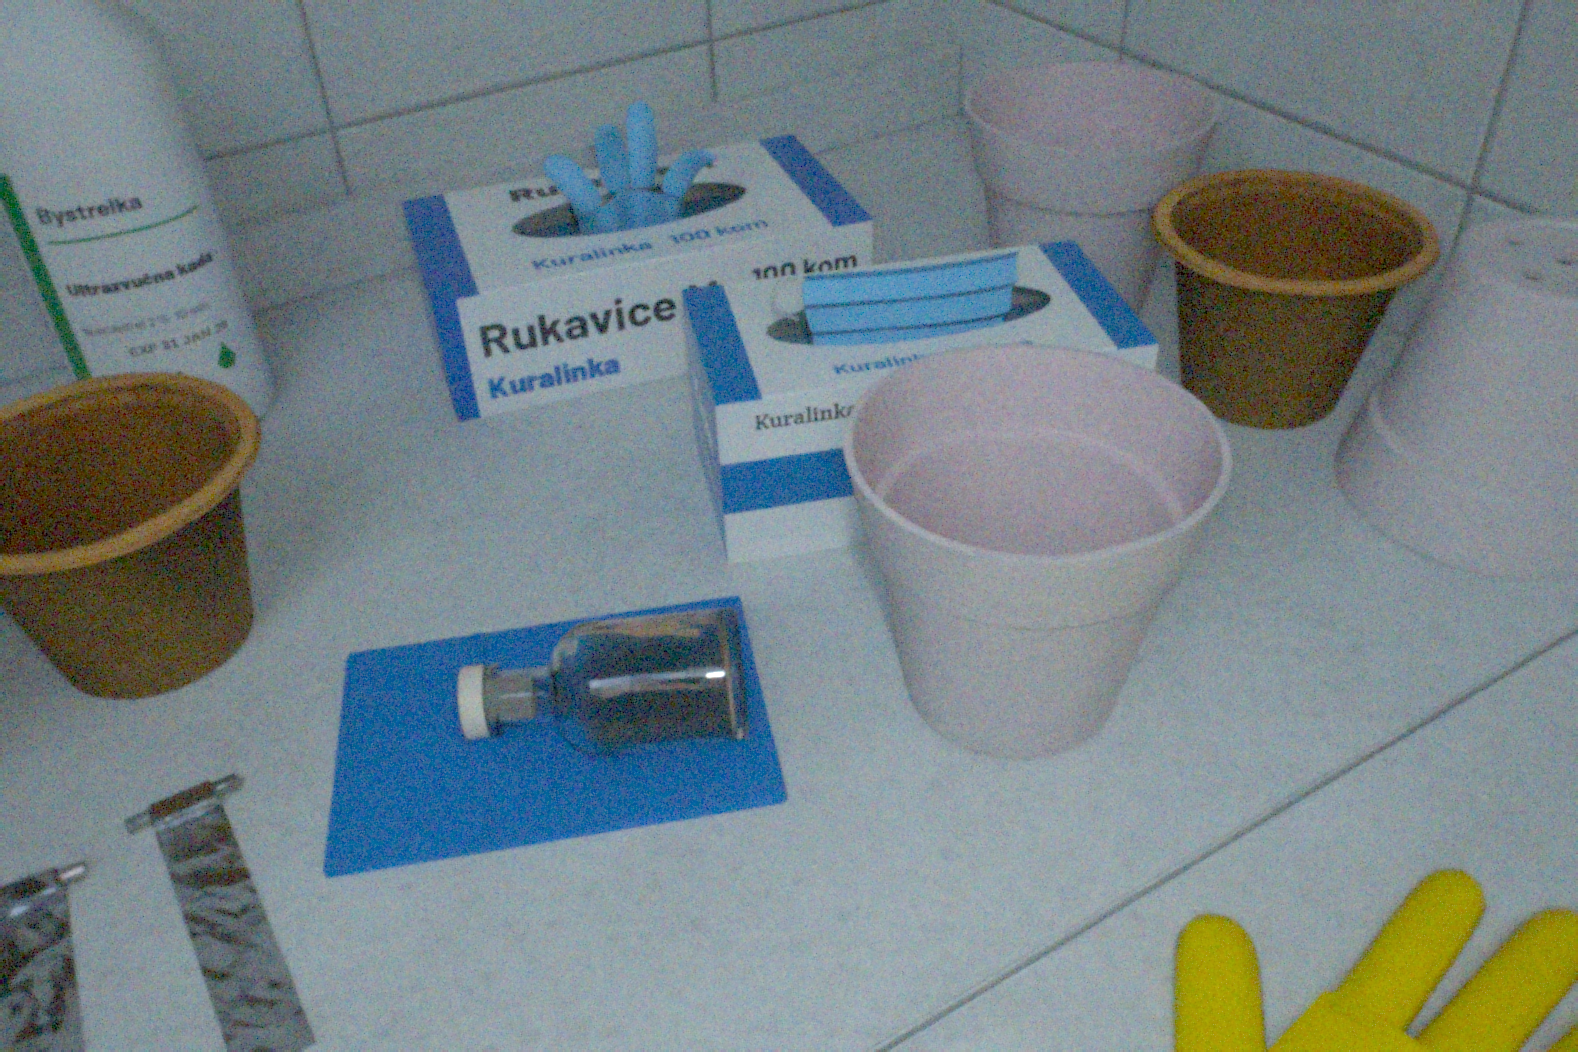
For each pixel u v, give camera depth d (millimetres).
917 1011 419
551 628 560
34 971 440
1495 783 482
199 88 728
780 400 545
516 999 427
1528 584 565
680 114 878
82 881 469
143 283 622
